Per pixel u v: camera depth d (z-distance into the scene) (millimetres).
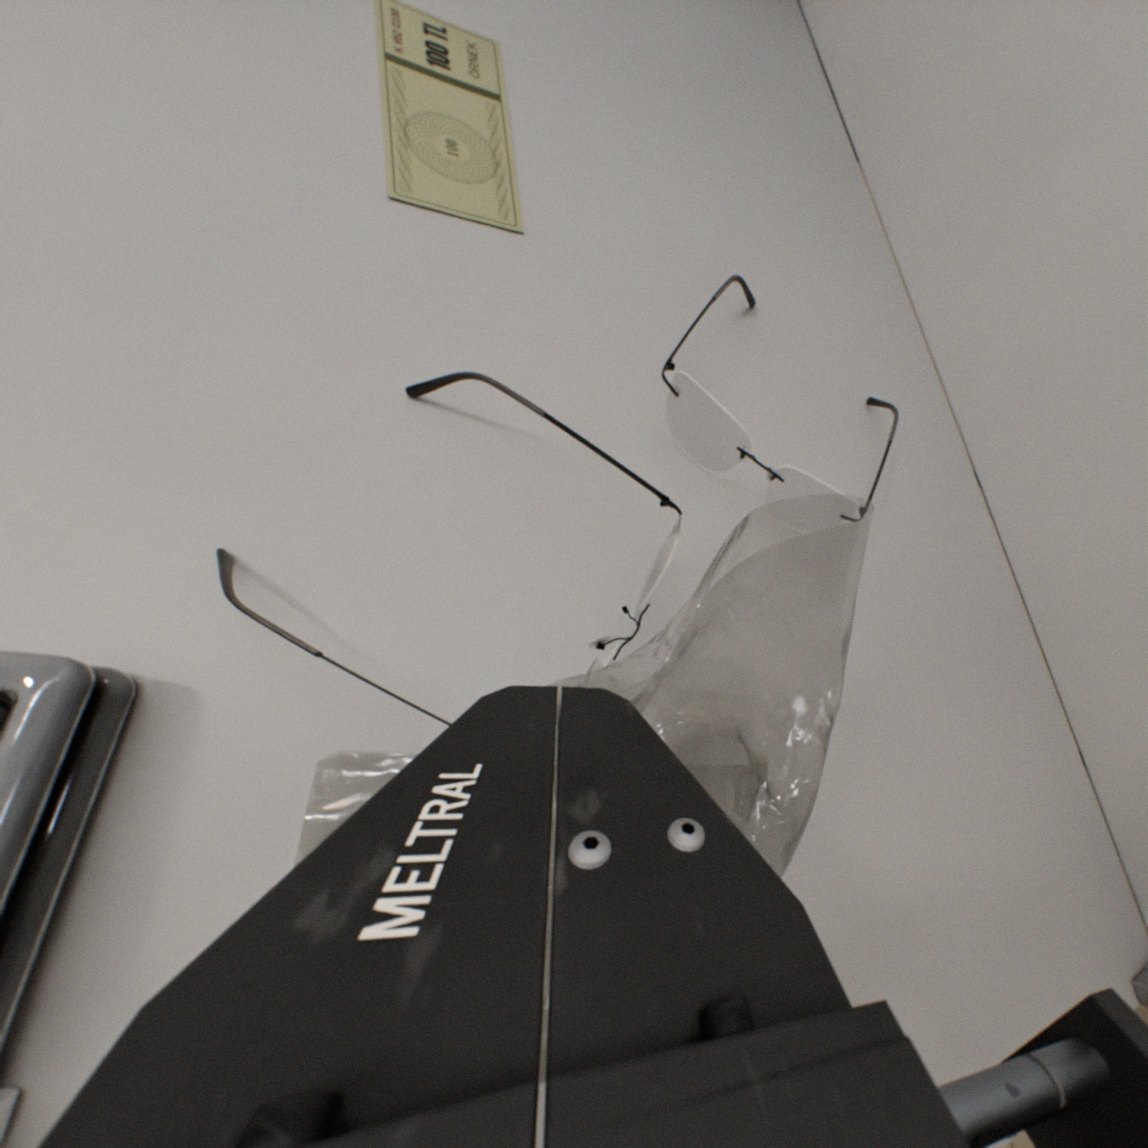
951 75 303
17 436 152
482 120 247
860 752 255
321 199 206
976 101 293
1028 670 324
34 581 147
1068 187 262
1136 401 257
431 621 187
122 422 163
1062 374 285
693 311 276
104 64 185
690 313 275
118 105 183
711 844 65
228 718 157
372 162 219
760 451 273
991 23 277
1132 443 263
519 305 233
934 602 302
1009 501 331
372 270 208
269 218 196
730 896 58
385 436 195
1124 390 261
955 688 293
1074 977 280
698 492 250
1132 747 297
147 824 145
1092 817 318
